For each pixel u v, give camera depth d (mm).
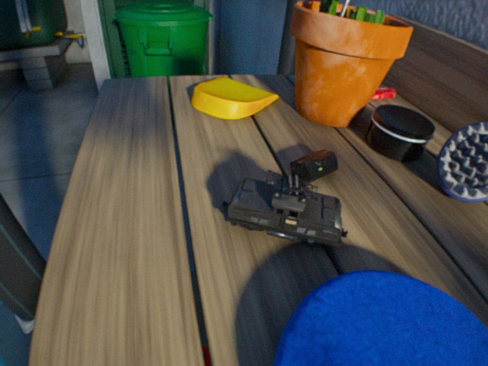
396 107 362
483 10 351
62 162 1548
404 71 492
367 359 139
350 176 303
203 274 198
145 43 1457
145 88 429
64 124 1859
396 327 153
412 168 328
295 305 187
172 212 240
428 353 142
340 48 296
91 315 166
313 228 210
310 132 369
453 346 145
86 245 205
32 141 1677
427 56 439
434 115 444
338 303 163
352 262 217
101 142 309
